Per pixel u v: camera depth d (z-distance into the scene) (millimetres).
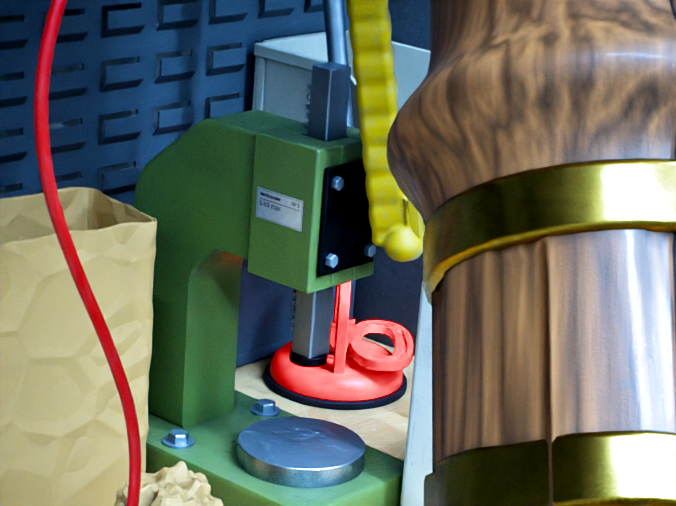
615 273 371
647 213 371
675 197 372
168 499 1048
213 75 1313
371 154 1088
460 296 392
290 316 1468
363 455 1204
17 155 1186
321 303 1167
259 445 1200
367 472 1208
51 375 1103
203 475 1112
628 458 358
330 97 1112
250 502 1170
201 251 1195
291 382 1383
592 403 365
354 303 1533
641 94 373
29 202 1145
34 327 1083
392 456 1236
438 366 411
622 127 375
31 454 1113
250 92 1350
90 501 1156
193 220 1193
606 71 372
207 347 1245
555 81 375
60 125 1318
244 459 1192
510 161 385
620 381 365
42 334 1089
